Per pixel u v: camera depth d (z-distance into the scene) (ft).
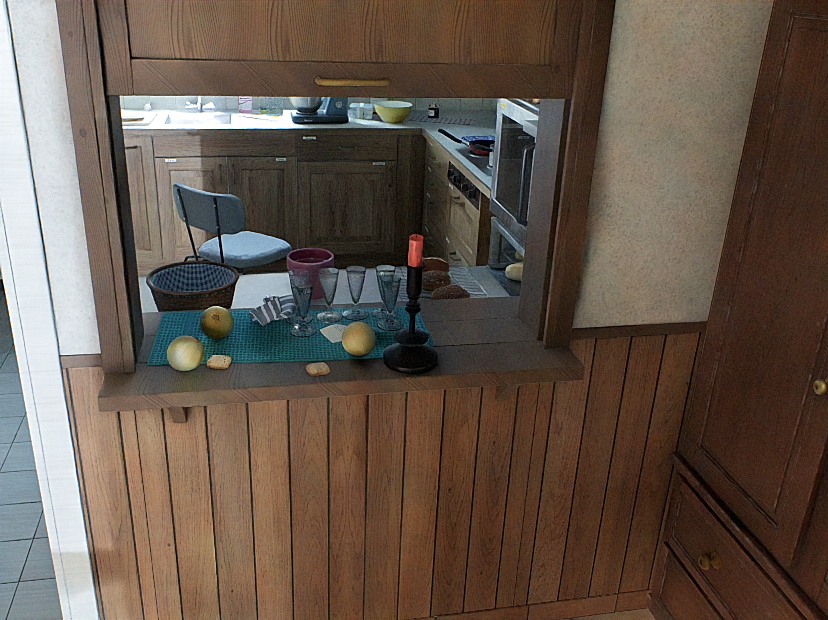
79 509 6.327
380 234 16.320
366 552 7.121
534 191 6.517
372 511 6.952
